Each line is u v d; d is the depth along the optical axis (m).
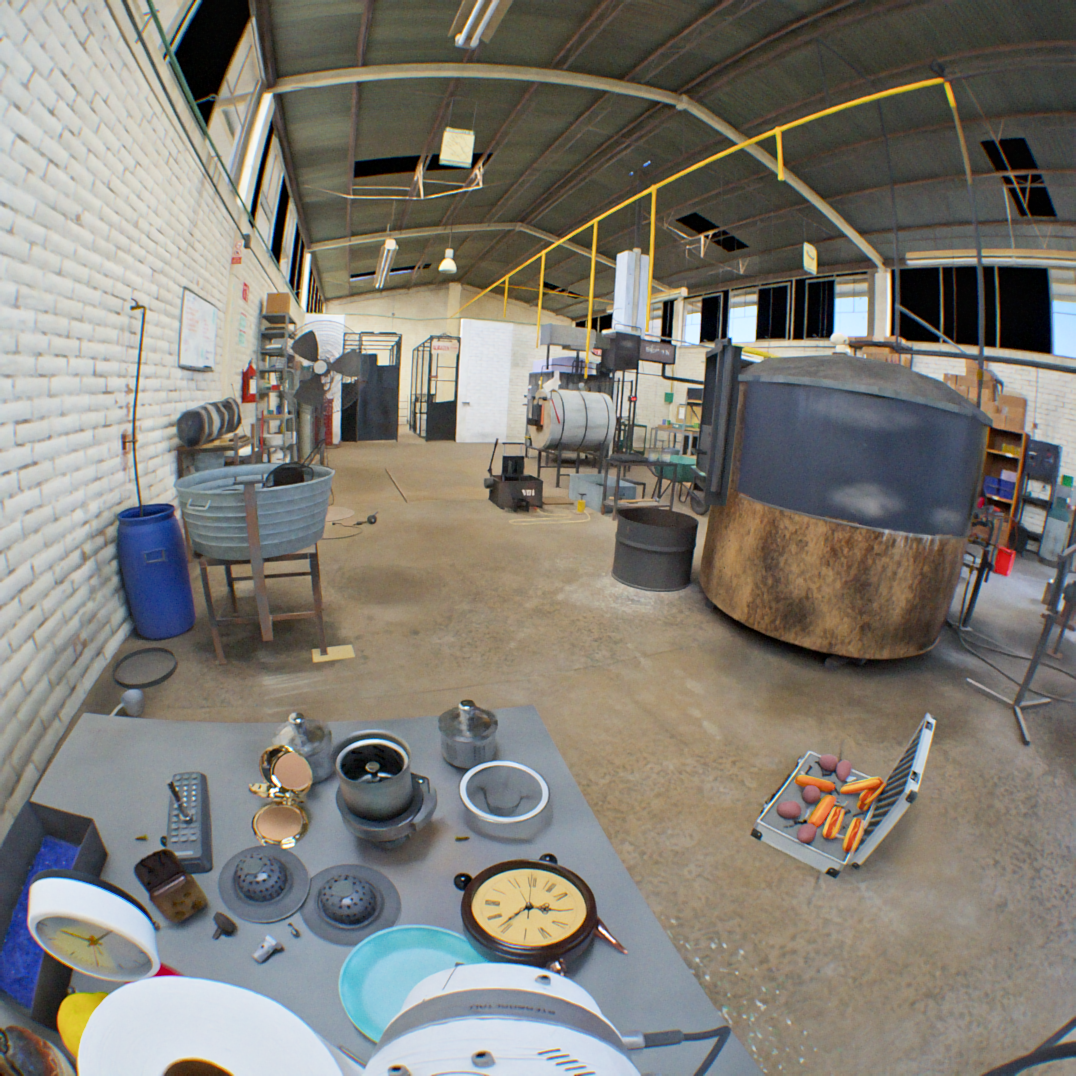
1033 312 4.543
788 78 3.697
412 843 0.471
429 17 2.714
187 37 1.090
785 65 3.476
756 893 0.981
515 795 0.571
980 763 1.309
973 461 1.801
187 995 0.083
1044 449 4.540
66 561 1.309
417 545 3.773
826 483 2.017
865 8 1.973
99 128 0.840
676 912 0.948
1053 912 0.505
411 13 2.584
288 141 4.466
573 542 4.147
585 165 7.591
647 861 1.129
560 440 6.480
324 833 0.457
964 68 1.865
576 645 2.395
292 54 2.673
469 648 2.287
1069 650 2.077
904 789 0.913
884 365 2.033
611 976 0.317
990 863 0.828
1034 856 0.759
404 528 4.212
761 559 2.337
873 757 1.489
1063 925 0.432
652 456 5.048
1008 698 1.707
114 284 1.503
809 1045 0.486
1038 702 1.566
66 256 1.016
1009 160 2.832
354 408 10.743
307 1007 0.234
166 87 1.114
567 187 8.094
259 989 0.234
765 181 6.332
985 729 1.513
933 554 1.890
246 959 0.262
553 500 5.675
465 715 0.615
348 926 0.338
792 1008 0.604
